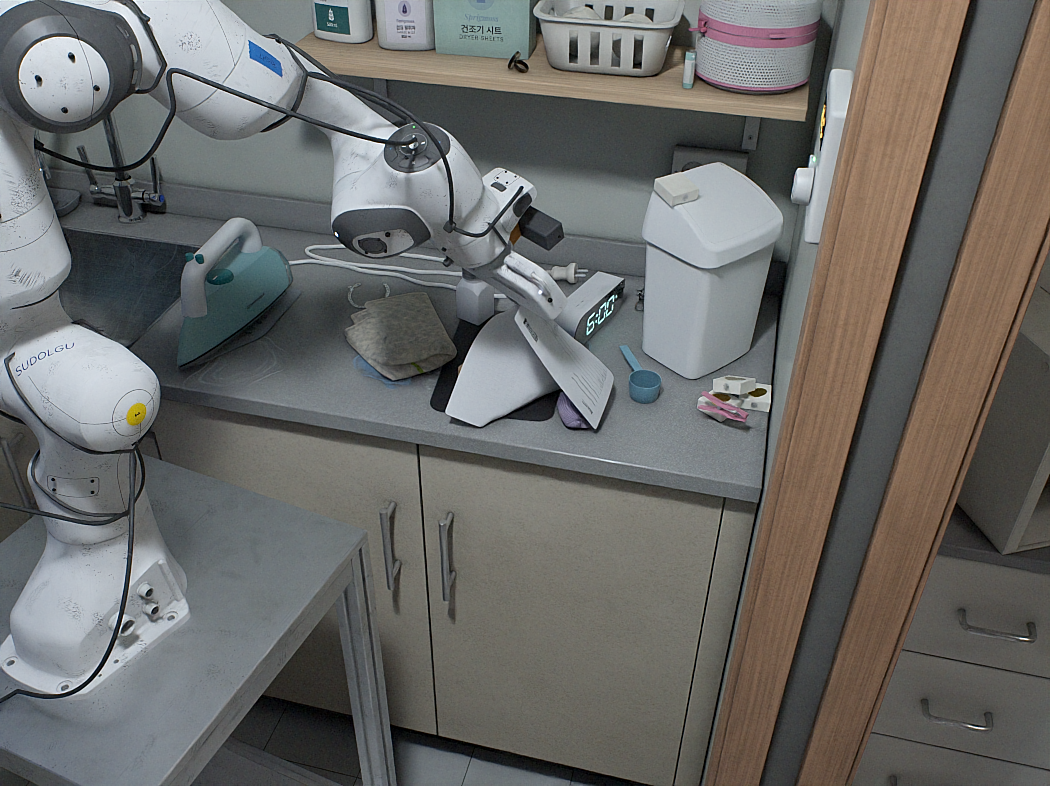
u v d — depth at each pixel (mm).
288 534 1295
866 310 852
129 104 1808
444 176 1048
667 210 1374
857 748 1187
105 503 1059
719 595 1462
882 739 1661
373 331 1544
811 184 895
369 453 1470
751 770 1262
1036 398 1263
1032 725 1555
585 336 1554
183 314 1480
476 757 1939
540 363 1416
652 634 1547
